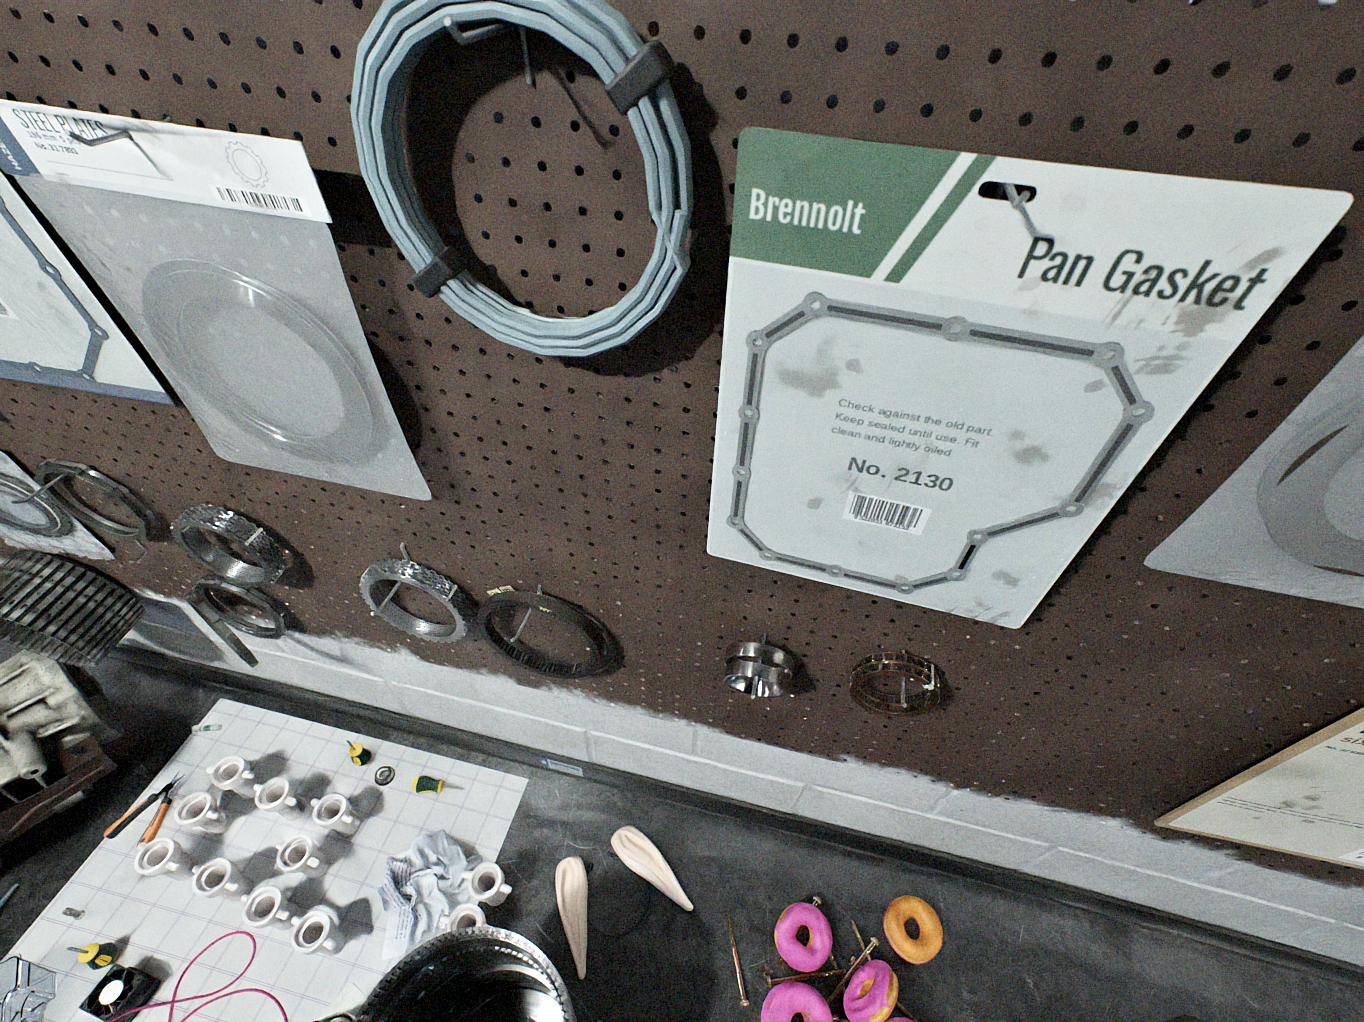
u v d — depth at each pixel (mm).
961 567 545
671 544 661
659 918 1151
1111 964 1125
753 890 1185
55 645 1128
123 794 1275
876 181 355
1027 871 1149
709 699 890
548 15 323
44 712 1137
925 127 346
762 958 1114
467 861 1171
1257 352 390
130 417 725
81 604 1031
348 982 1077
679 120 353
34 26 425
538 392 552
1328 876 833
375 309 528
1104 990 1100
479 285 457
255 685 1385
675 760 1158
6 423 796
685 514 626
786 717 875
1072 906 1179
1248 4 287
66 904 1149
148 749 1335
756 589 682
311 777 1302
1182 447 446
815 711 844
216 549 876
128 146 433
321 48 390
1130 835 952
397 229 422
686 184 368
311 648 1185
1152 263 345
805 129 360
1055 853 1064
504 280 478
